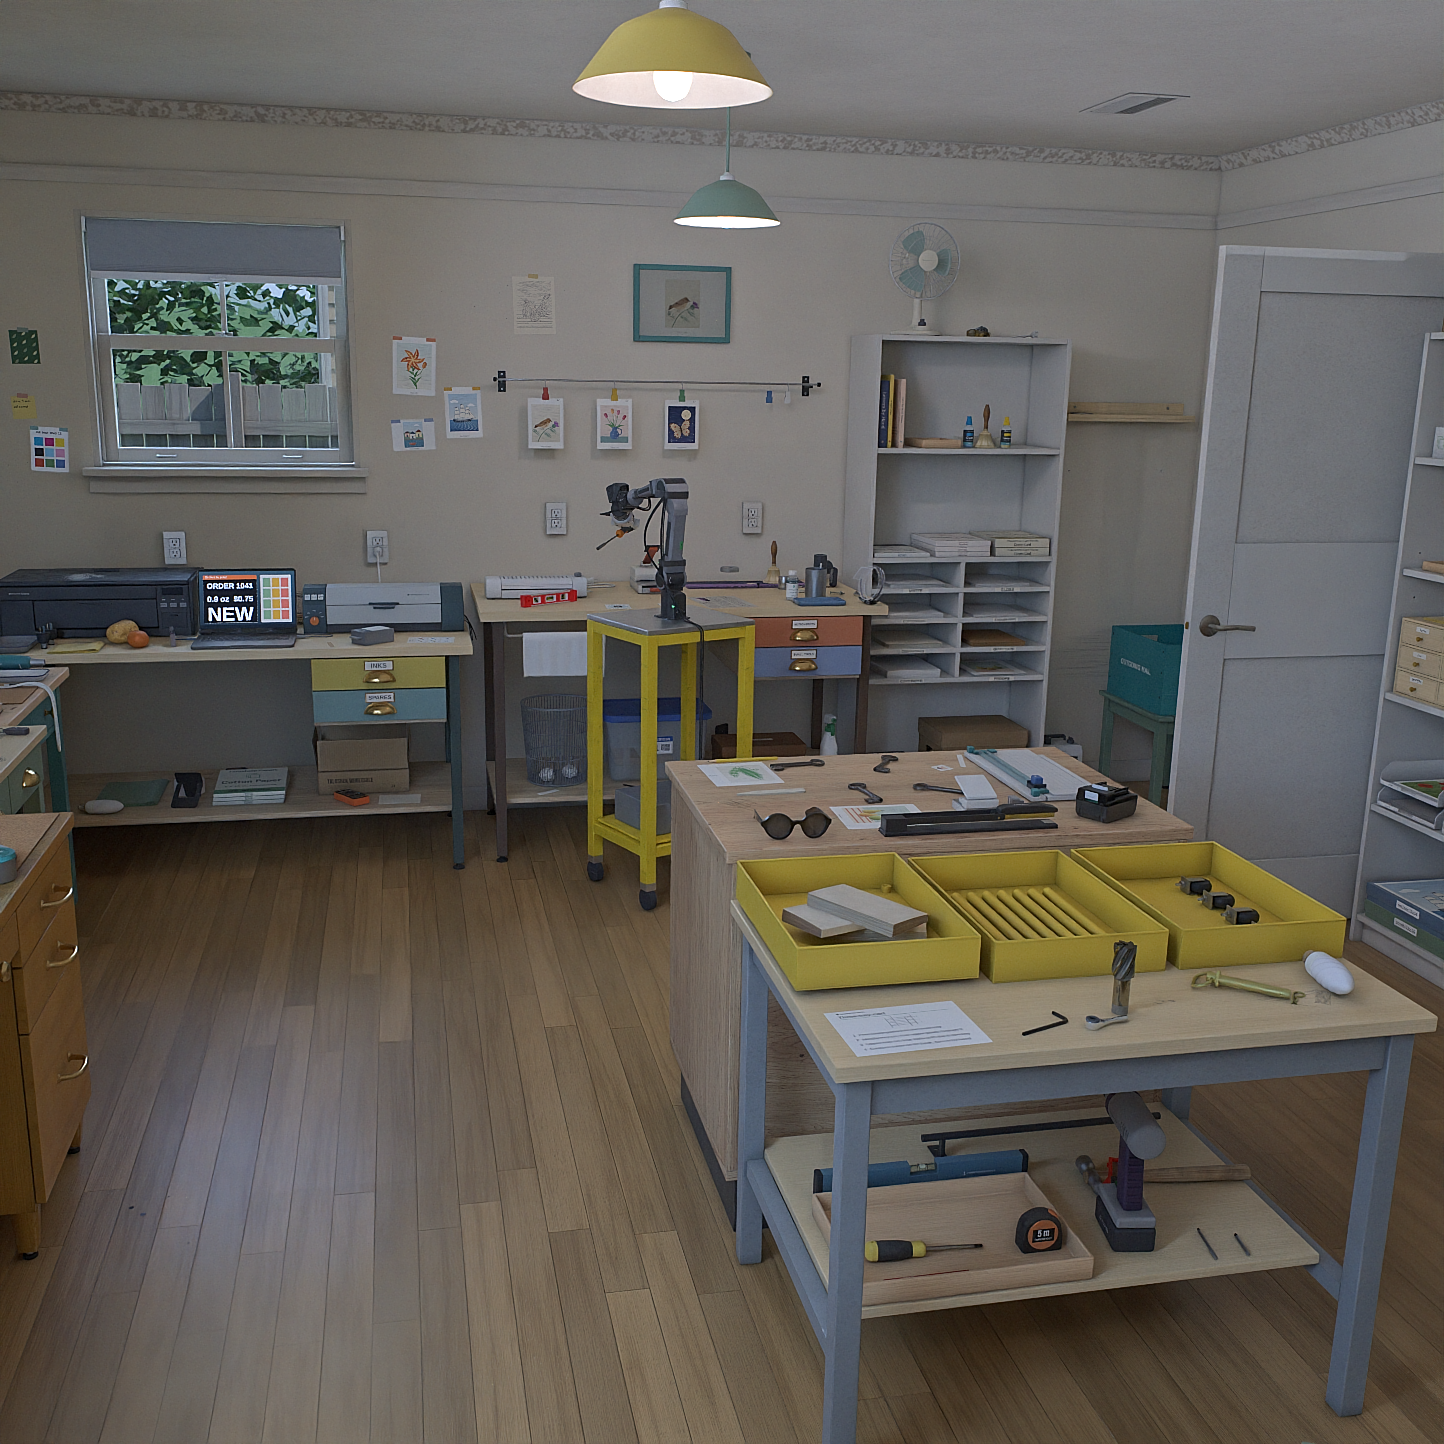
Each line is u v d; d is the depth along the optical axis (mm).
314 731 5167
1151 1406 2445
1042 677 5698
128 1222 2915
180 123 4915
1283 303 4142
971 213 5534
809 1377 2501
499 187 5154
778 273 5447
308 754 5499
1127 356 5809
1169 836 2905
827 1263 2414
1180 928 2399
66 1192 3016
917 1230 2503
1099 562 5991
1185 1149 2792
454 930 4457
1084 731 6157
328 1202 2997
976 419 5720
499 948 4325
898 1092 2115
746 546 5665
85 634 4776
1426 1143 3309
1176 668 5552
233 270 5047
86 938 4344
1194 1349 2591
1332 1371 2441
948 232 5307
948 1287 2327
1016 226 5593
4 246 4891
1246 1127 3365
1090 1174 2653
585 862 5094
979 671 5707
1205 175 5702
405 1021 3832
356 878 4894
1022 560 5566
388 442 5296
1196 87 4340
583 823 5531
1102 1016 2228
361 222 5105
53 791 4508
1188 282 5790
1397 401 4289
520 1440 2342
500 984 4072
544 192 5193
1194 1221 2553
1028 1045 2127
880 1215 2545
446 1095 3446
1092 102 4605
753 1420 2396
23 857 2749
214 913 4559
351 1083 3496
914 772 3274
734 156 5316
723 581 5623
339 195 5070
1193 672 4345
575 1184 3080
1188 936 2397
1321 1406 2452
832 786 3151
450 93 4649
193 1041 3697
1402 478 4351
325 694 4718
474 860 5093
